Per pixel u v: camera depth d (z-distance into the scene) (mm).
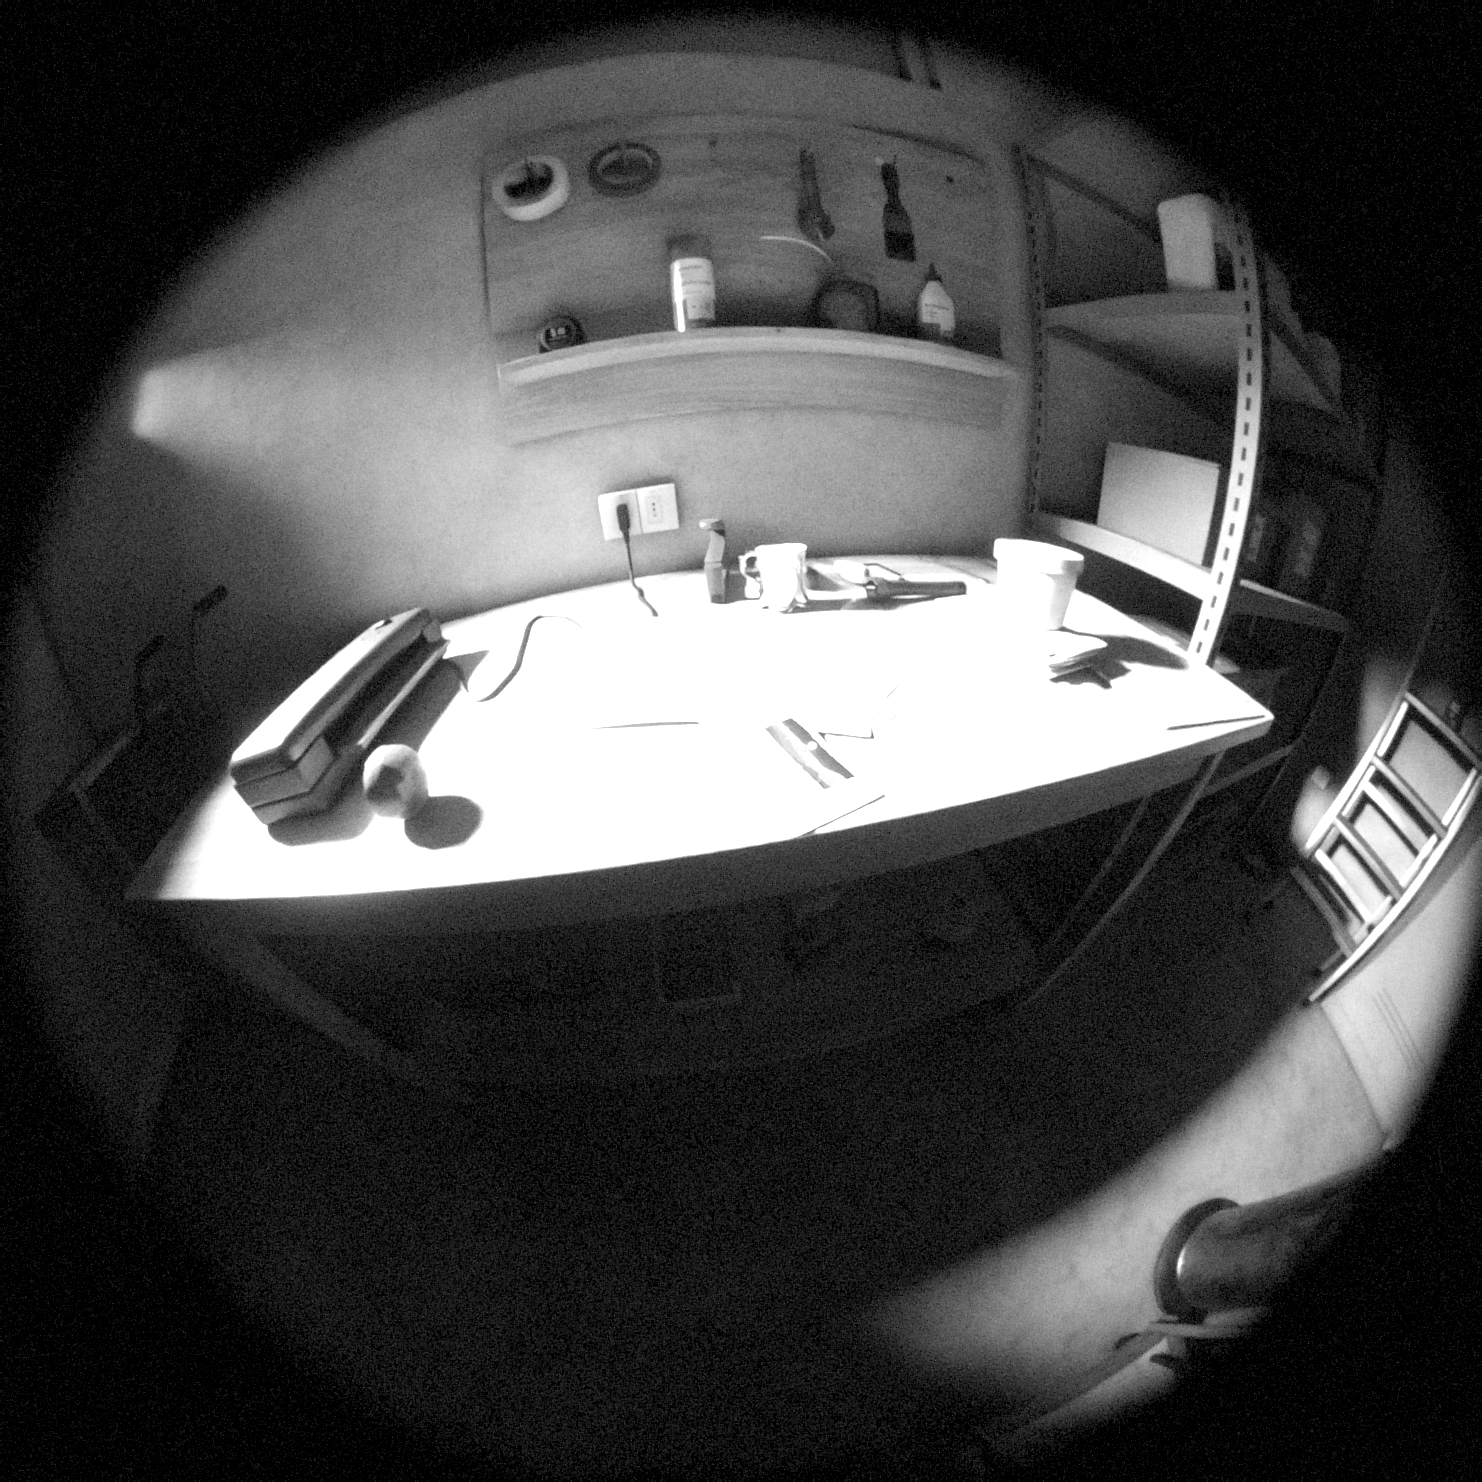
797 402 584
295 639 638
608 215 324
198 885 213
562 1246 526
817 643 446
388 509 563
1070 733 301
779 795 272
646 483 653
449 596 694
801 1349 355
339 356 351
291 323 258
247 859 243
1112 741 289
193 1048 605
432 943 727
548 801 284
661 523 665
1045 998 886
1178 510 443
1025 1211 503
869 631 466
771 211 351
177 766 677
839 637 456
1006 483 712
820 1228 568
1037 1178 553
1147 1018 755
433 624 500
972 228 351
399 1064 596
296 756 255
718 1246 550
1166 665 388
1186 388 493
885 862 344
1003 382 575
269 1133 522
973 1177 597
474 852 249
